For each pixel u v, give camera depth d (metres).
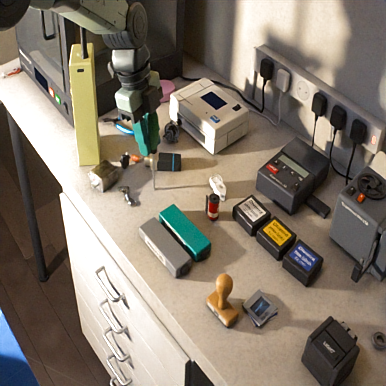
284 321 0.829
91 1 0.726
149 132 0.964
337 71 1.068
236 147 1.172
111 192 1.044
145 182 1.070
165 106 1.286
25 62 1.364
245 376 0.754
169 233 0.938
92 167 1.100
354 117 1.029
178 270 0.881
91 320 1.499
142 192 1.047
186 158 1.135
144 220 0.989
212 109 1.161
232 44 1.332
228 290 0.788
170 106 1.221
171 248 0.911
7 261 1.946
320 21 1.058
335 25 1.028
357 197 0.892
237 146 1.175
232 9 1.283
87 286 1.401
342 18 1.005
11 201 2.199
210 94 1.208
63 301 1.826
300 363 0.771
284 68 1.156
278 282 0.889
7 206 2.174
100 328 1.441
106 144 1.162
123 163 1.088
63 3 0.675
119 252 0.935
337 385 0.728
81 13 0.718
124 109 0.915
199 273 0.899
